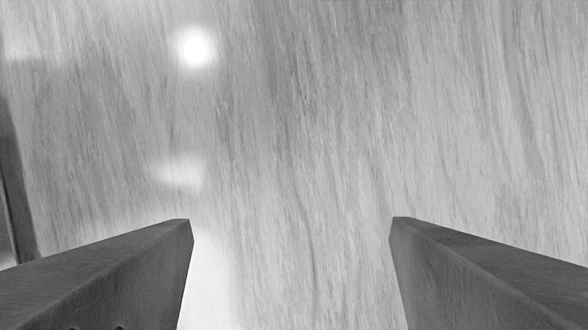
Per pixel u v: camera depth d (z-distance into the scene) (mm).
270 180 295
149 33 282
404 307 122
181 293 124
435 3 300
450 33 303
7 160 277
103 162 283
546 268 73
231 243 295
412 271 114
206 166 290
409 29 299
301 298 302
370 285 306
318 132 297
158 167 287
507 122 310
